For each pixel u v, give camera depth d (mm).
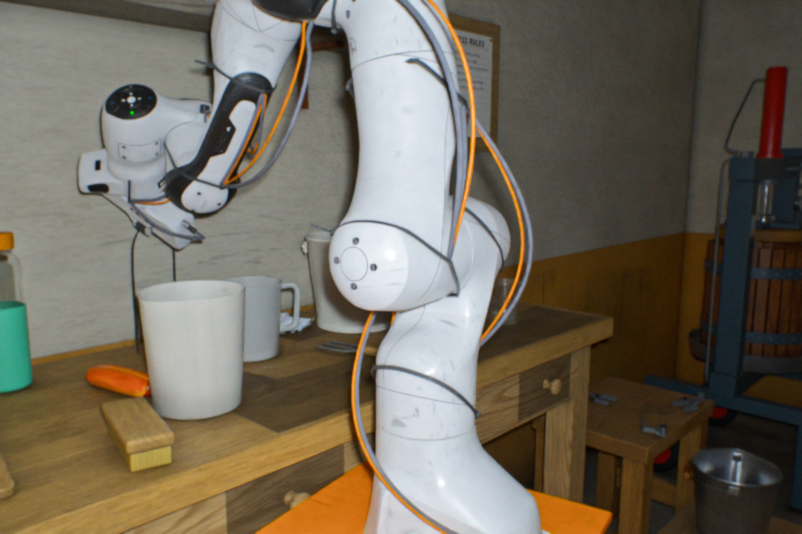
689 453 2052
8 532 645
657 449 1757
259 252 1526
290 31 843
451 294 702
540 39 2246
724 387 2414
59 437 865
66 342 1239
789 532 1837
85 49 1205
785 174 2566
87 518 695
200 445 841
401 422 700
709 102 3219
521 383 1327
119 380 1008
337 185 1672
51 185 1190
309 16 694
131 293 1319
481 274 715
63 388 1047
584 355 1528
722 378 2416
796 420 2296
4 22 1109
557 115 2377
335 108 1640
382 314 1402
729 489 1713
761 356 2425
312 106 1588
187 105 994
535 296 2404
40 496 713
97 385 1045
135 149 969
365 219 618
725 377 2408
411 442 698
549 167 2378
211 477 798
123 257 1299
